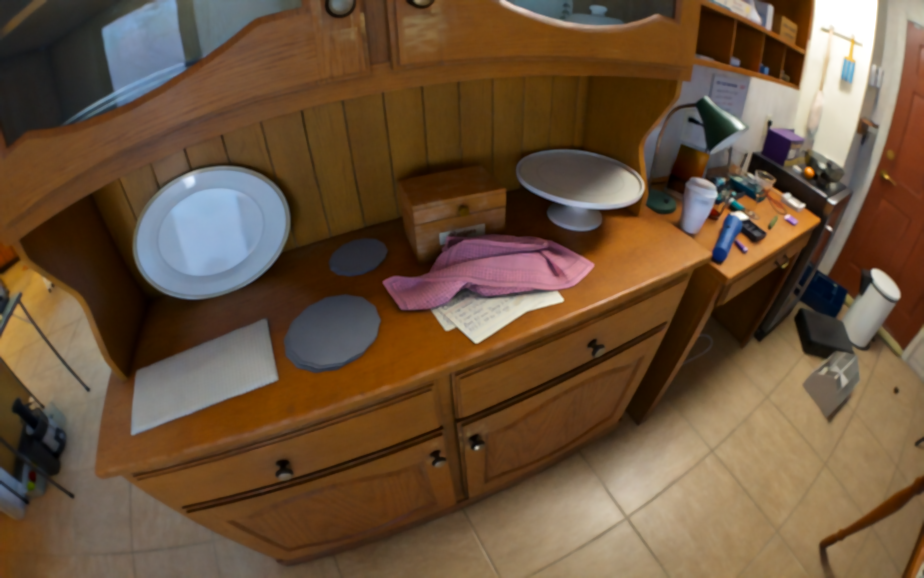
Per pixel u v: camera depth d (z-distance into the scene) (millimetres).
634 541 966
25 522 580
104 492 923
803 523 852
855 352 1416
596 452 1229
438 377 548
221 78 289
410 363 543
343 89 379
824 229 1082
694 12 462
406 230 765
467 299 640
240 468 490
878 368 1298
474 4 355
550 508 1085
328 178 715
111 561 703
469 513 1084
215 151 566
